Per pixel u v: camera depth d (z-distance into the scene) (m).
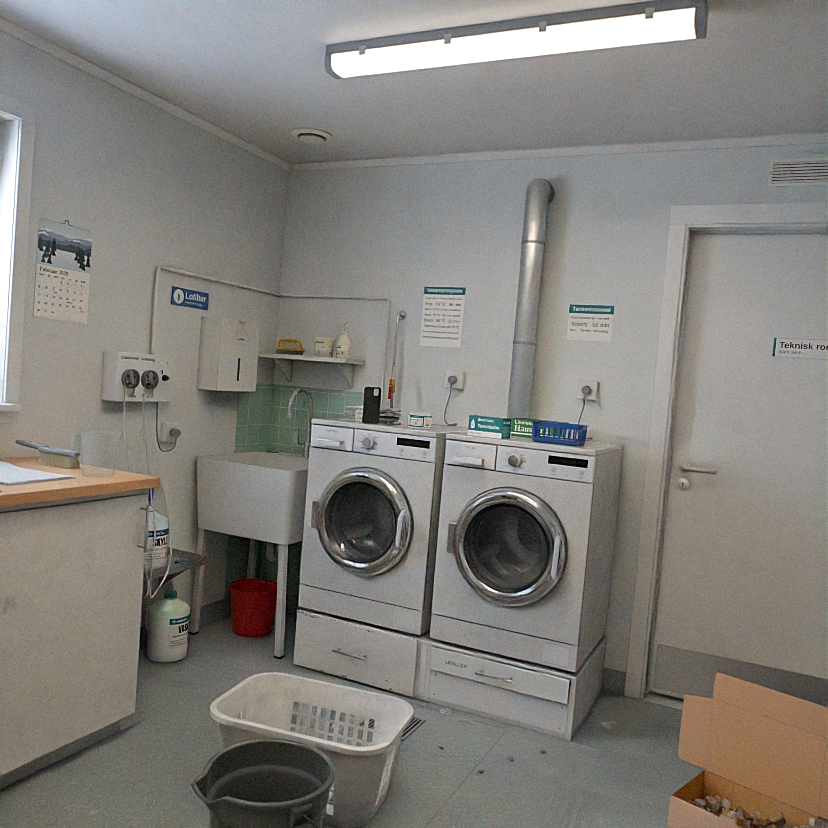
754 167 3.085
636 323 3.292
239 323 3.623
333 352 3.953
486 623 2.965
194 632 3.625
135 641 2.575
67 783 2.281
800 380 3.094
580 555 2.804
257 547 3.997
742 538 3.192
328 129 3.419
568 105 2.899
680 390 3.296
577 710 2.895
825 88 2.550
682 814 2.280
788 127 2.932
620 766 2.671
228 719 2.209
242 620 3.643
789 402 3.112
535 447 2.874
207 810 2.205
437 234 3.695
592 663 3.083
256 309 3.928
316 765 1.994
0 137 2.674
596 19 2.147
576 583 2.812
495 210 3.566
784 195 3.039
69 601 2.310
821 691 3.066
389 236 3.808
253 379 3.760
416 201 3.742
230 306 3.741
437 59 2.387
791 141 3.015
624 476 3.318
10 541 2.108
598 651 3.181
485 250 3.589
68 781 2.293
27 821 2.079
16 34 2.581
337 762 2.132
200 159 3.456
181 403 3.495
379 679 3.158
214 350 3.527
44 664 2.248
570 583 2.821
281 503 3.368
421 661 3.095
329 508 3.238
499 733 2.854
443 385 3.686
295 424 4.056
